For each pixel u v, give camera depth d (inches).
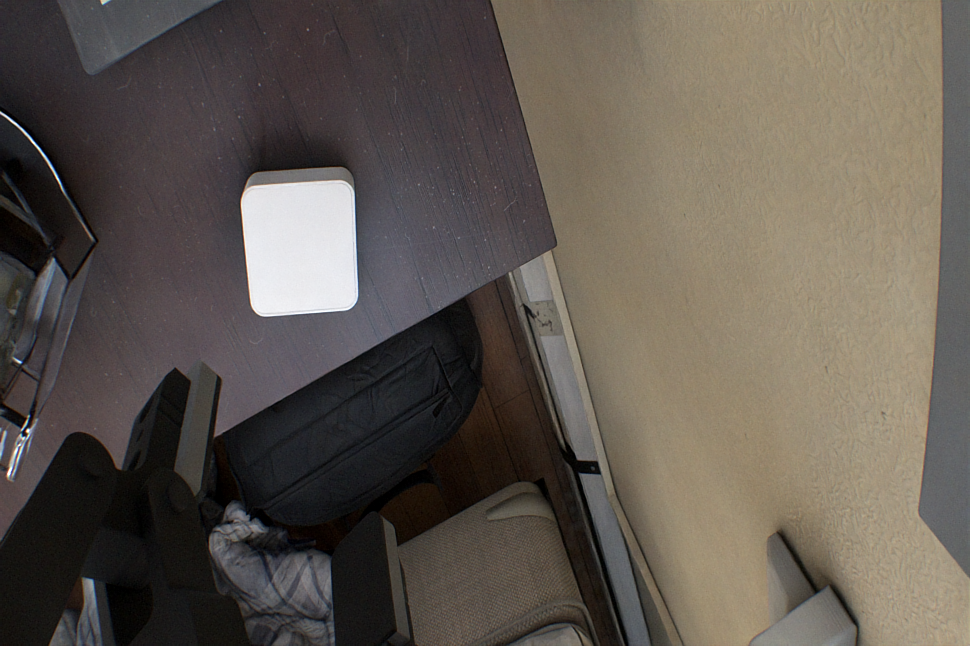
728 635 23.44
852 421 9.44
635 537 43.43
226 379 11.59
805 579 13.09
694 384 17.82
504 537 42.00
